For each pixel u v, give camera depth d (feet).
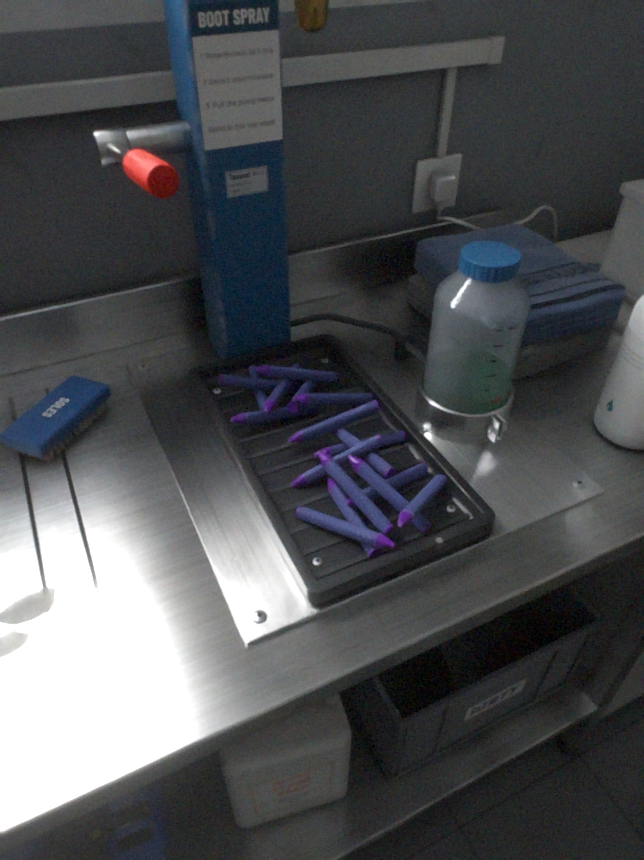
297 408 2.434
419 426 2.508
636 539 2.123
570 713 3.746
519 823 3.957
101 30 2.306
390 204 3.306
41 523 2.168
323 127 2.896
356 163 3.078
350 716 3.735
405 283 3.462
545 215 3.847
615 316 2.818
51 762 1.578
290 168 2.944
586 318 2.738
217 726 1.644
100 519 2.181
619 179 3.942
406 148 3.150
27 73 2.285
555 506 2.196
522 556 2.057
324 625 1.868
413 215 3.413
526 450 2.413
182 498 2.255
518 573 2.007
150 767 1.577
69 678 1.745
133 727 1.643
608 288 2.760
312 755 2.887
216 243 2.419
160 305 2.949
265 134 2.249
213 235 2.397
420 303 3.183
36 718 1.661
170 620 1.881
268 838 3.259
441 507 2.167
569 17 3.114
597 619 3.413
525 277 2.833
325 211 3.161
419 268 3.176
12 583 1.982
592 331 2.846
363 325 2.945
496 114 3.263
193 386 2.640
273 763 2.840
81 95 2.356
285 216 2.482
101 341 2.926
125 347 2.990
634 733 4.374
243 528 2.124
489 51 2.979
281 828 3.293
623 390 2.327
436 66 2.907
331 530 2.048
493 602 1.928
